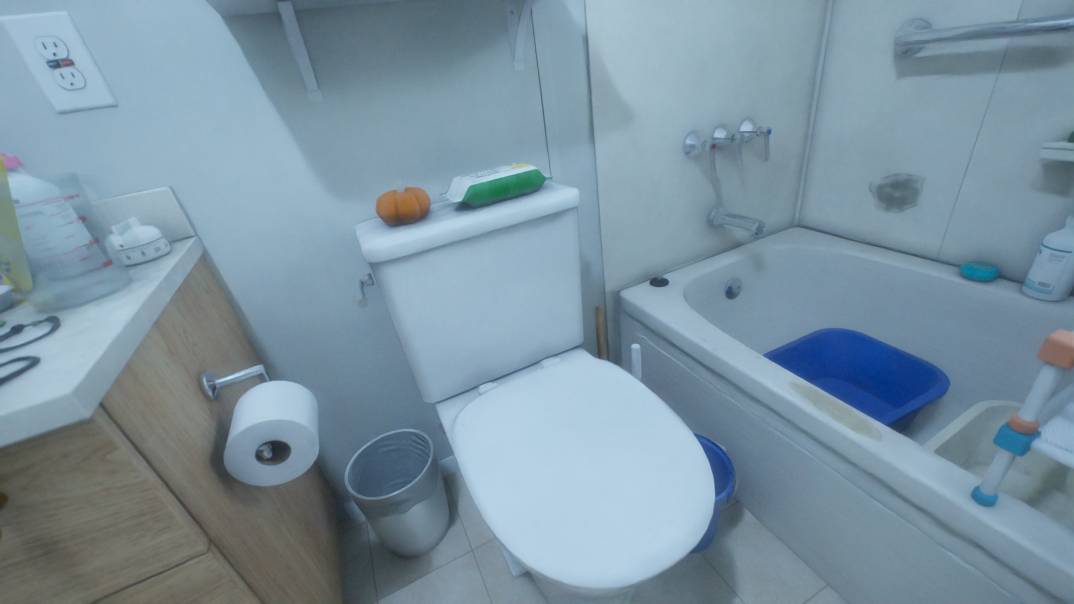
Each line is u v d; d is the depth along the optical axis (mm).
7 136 647
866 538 761
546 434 748
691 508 598
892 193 1221
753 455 960
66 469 401
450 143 925
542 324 969
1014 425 533
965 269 1075
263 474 597
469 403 854
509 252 857
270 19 724
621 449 698
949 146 1078
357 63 799
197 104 725
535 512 622
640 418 753
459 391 944
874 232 1296
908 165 1167
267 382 647
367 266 948
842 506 786
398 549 1032
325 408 1034
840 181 1337
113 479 421
